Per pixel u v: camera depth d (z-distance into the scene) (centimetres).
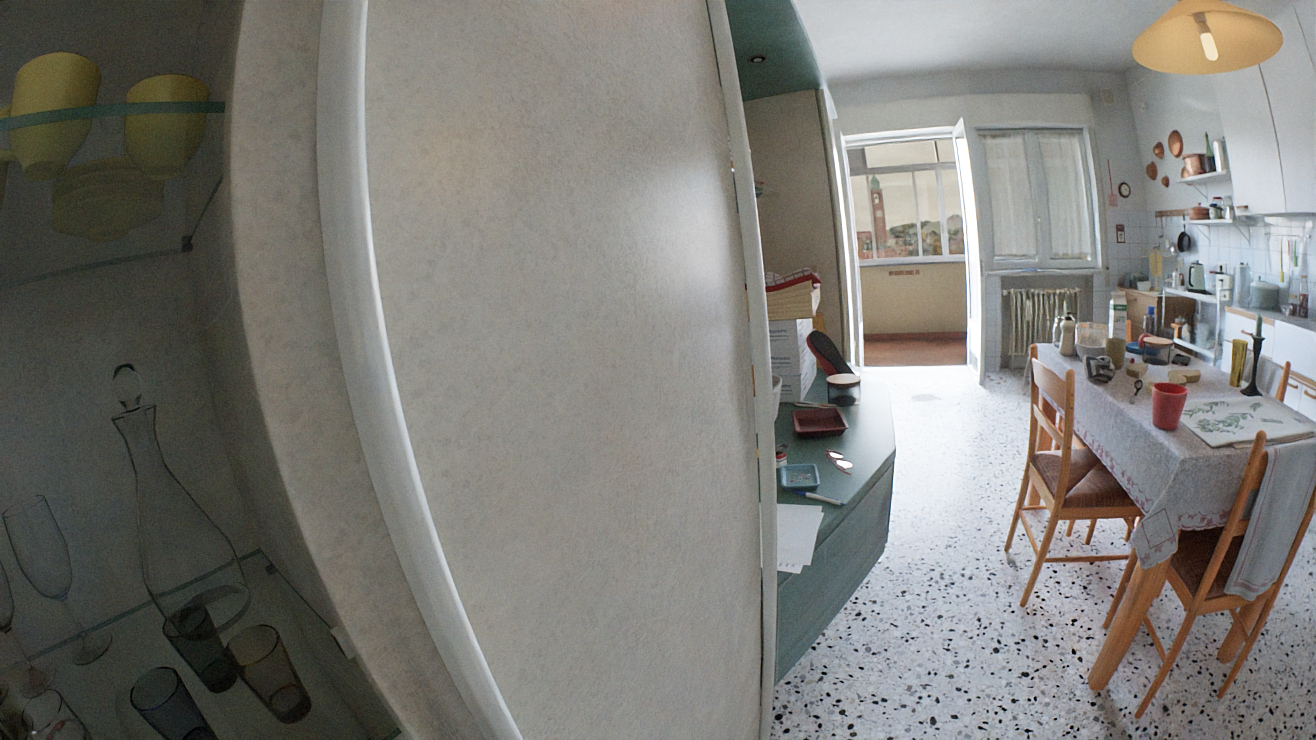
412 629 16.7
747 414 60.3
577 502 28.0
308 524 13.4
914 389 356.3
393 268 17.2
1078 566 116.4
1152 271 241.6
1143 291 237.6
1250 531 34.9
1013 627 104.6
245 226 11.5
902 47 283.5
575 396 28.2
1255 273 116.1
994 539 151.1
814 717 97.5
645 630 35.1
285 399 13.1
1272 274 98.7
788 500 96.1
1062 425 157.0
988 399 301.7
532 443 24.7
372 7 14.6
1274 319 84.8
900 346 516.7
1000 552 142.2
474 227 21.2
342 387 15.2
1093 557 96.7
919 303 538.2
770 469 64.8
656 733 36.5
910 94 345.0
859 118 369.6
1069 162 290.8
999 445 228.2
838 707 98.9
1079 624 92.0
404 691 15.6
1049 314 332.2
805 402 156.7
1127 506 89.0
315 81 13.1
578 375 28.5
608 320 31.6
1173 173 197.3
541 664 23.8
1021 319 348.3
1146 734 42.9
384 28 15.4
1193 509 50.7
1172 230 214.6
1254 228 110.8
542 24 24.8
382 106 16.0
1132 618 61.2
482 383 21.7
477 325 21.4
